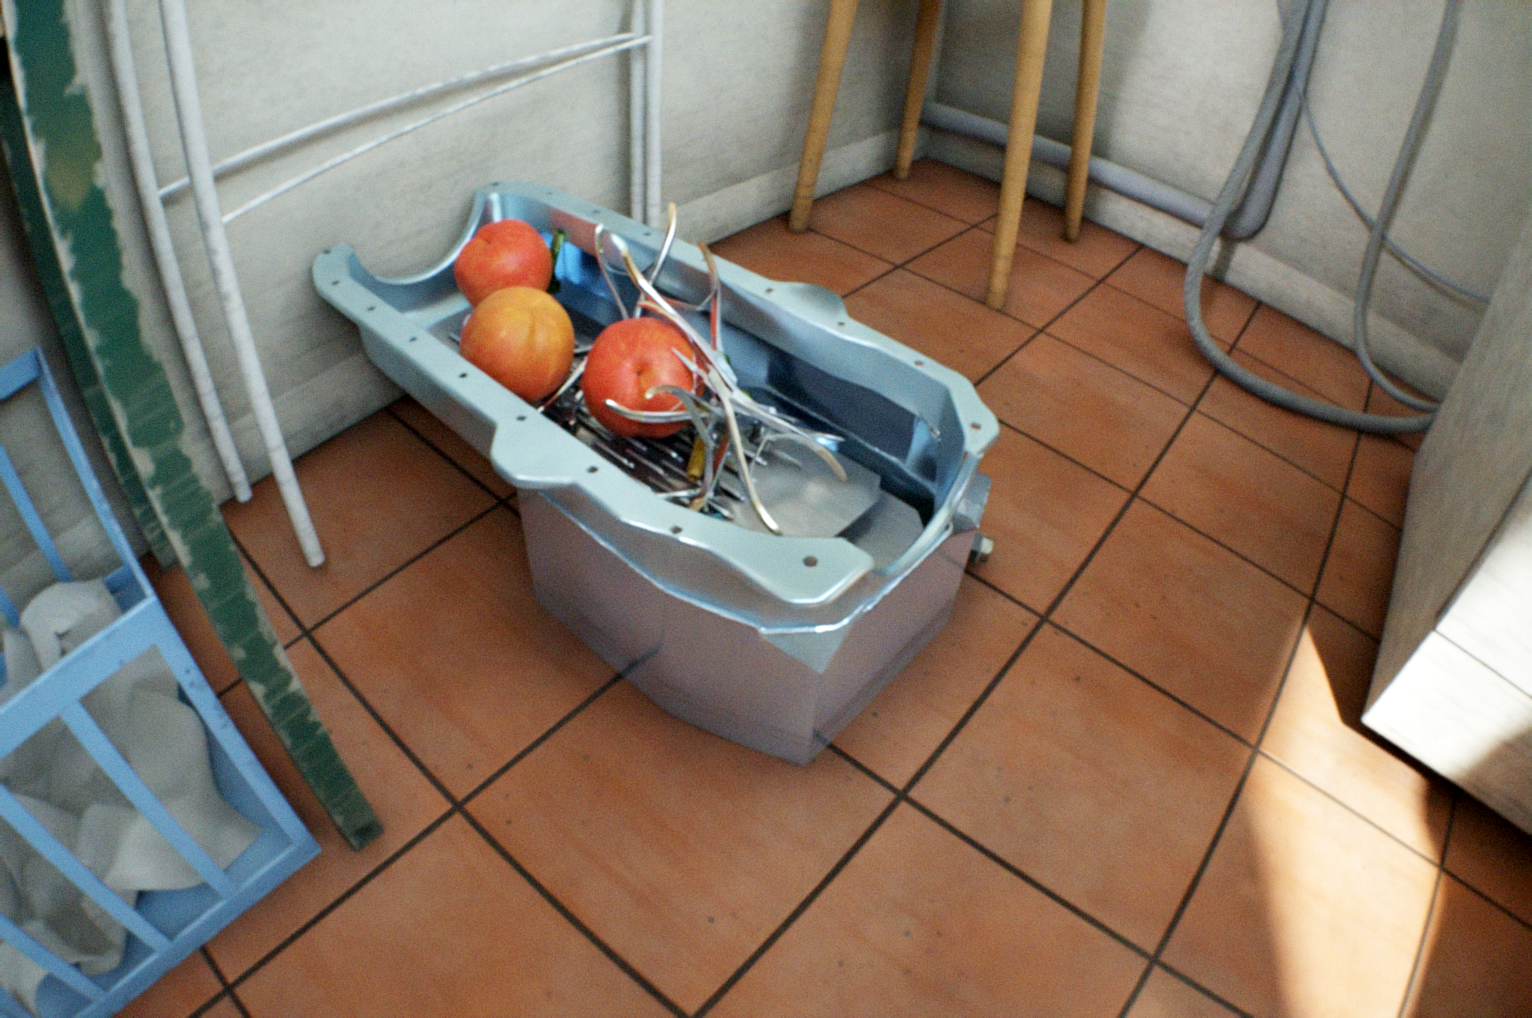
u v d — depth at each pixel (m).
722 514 0.591
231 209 0.575
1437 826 0.520
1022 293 1.047
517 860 0.499
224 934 0.431
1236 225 1.046
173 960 0.403
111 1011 0.368
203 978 0.406
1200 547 0.735
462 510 0.713
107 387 0.246
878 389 0.592
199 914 0.432
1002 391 0.885
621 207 0.930
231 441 0.655
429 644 0.612
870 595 0.493
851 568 0.428
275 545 0.669
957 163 1.357
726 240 1.092
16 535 0.526
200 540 0.310
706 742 0.572
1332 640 0.660
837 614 0.484
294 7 0.520
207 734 0.528
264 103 0.548
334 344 0.726
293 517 0.609
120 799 0.468
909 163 1.276
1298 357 1.017
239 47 0.503
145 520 0.596
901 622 0.560
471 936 0.459
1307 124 0.940
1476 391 0.626
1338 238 0.994
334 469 0.741
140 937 0.375
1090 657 0.640
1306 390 0.958
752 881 0.502
